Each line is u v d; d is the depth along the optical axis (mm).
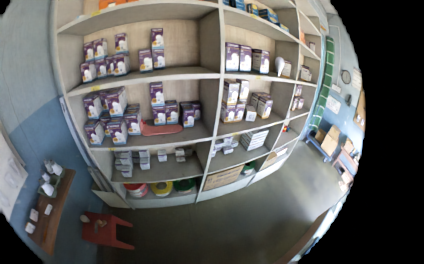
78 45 423
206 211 910
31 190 207
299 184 750
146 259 469
